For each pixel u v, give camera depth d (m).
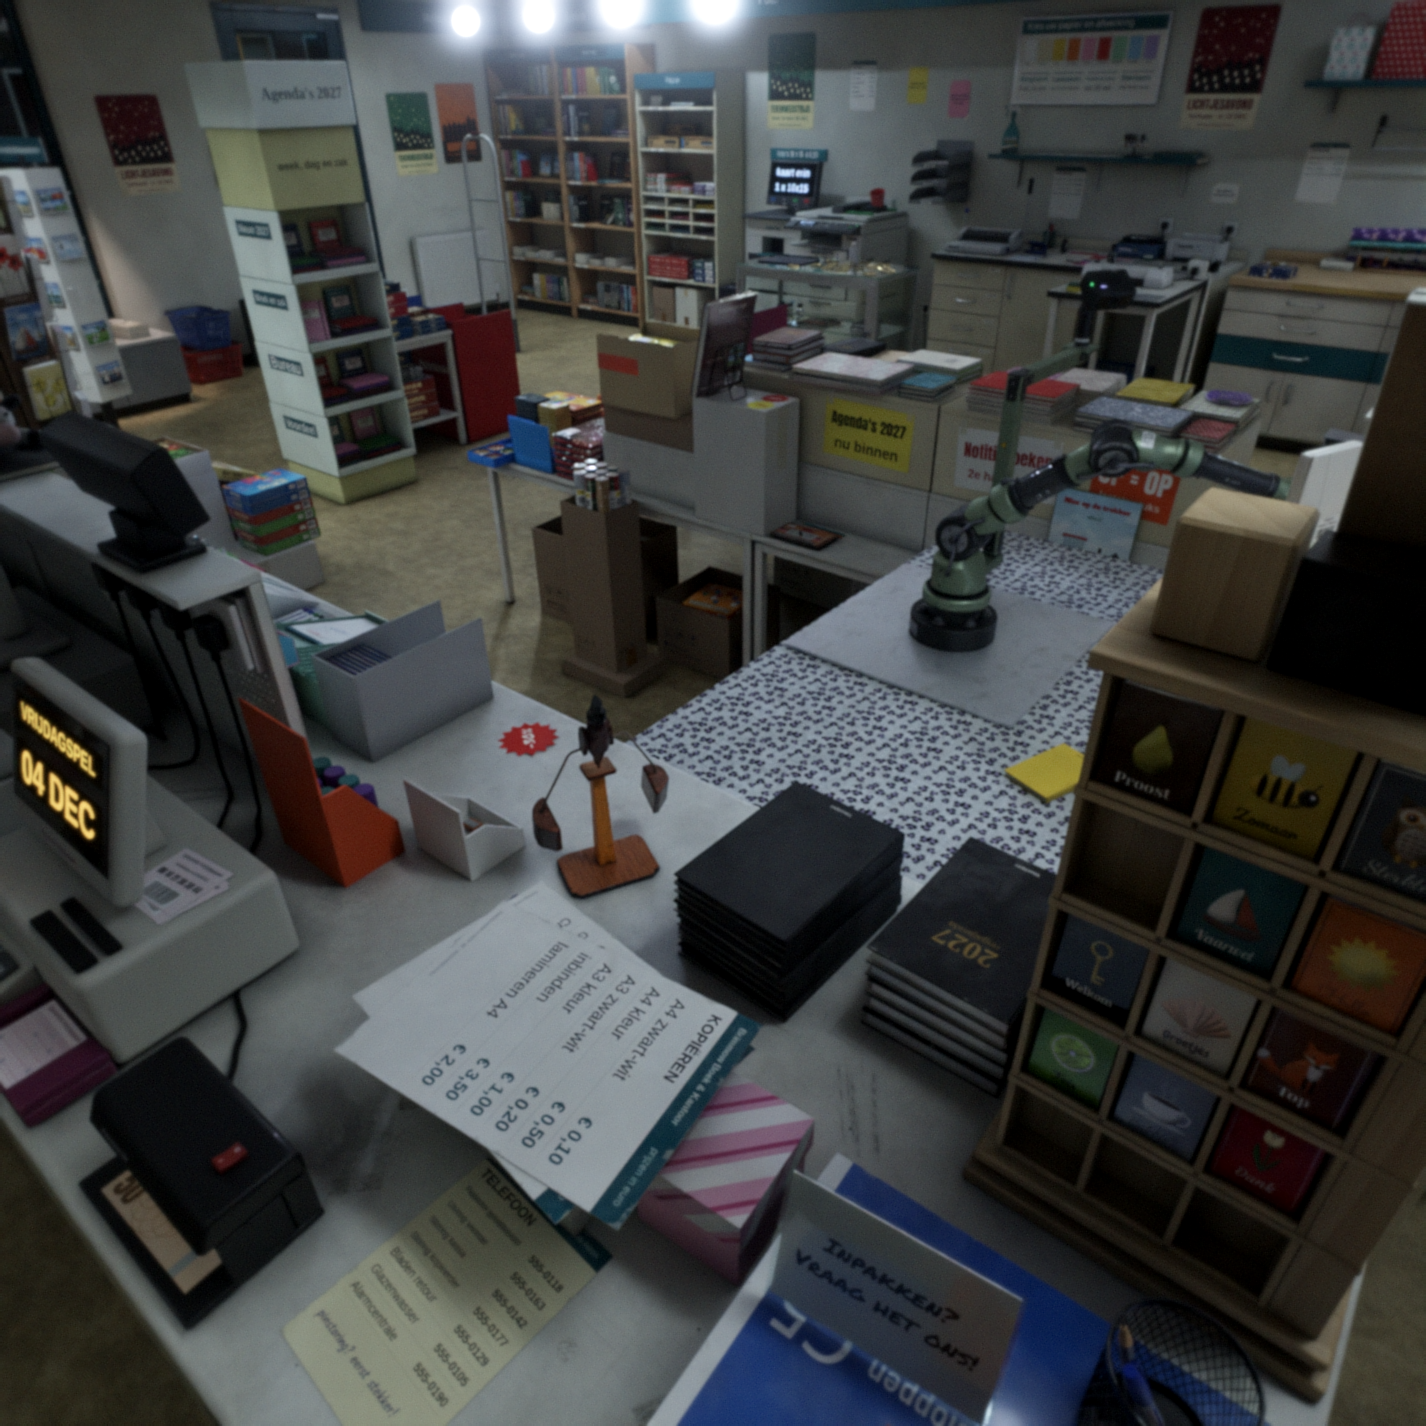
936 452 2.793
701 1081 0.799
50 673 0.998
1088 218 6.370
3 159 4.634
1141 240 6.059
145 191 6.866
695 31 7.525
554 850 1.153
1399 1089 0.577
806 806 1.104
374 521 4.923
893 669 1.862
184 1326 0.748
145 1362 1.679
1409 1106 0.578
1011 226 6.688
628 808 1.291
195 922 0.961
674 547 3.878
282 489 4.057
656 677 3.586
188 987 0.976
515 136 8.676
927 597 1.917
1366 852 0.540
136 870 0.941
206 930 0.971
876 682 1.841
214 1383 0.724
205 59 6.889
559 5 8.161
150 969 0.937
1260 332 5.422
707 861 1.028
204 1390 0.723
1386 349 5.103
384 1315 0.761
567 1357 0.735
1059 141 6.286
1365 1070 0.601
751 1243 0.769
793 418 2.996
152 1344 1.703
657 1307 0.764
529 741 1.423
